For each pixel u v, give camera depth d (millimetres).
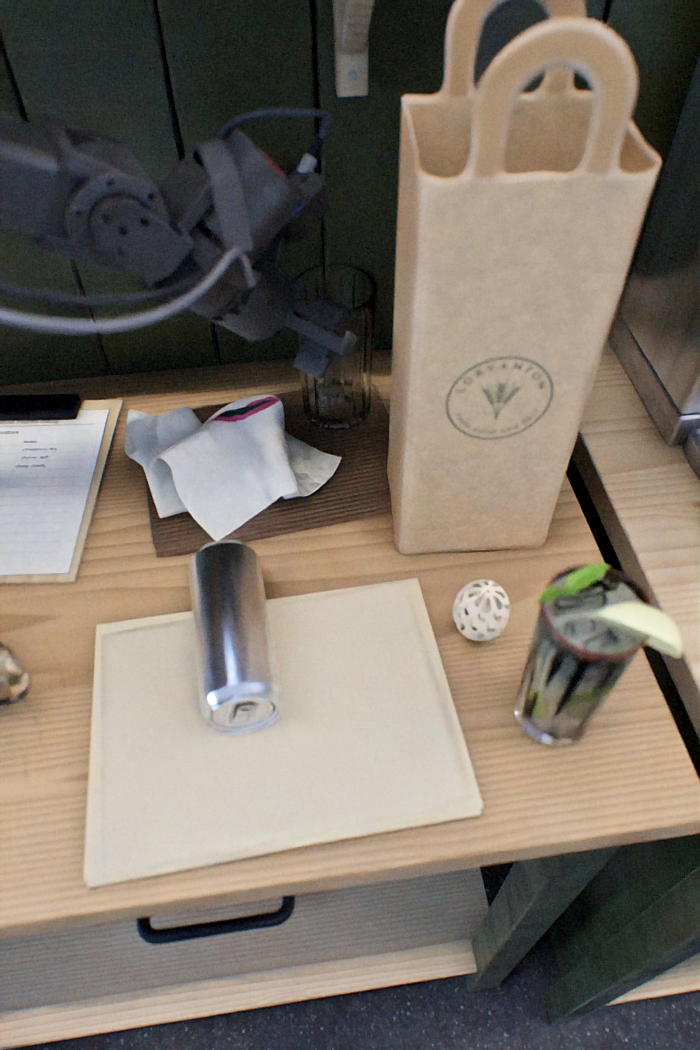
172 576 660
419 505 619
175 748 550
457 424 553
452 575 658
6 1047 1081
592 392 808
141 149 658
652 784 541
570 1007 1089
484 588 573
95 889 500
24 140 420
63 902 495
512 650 611
